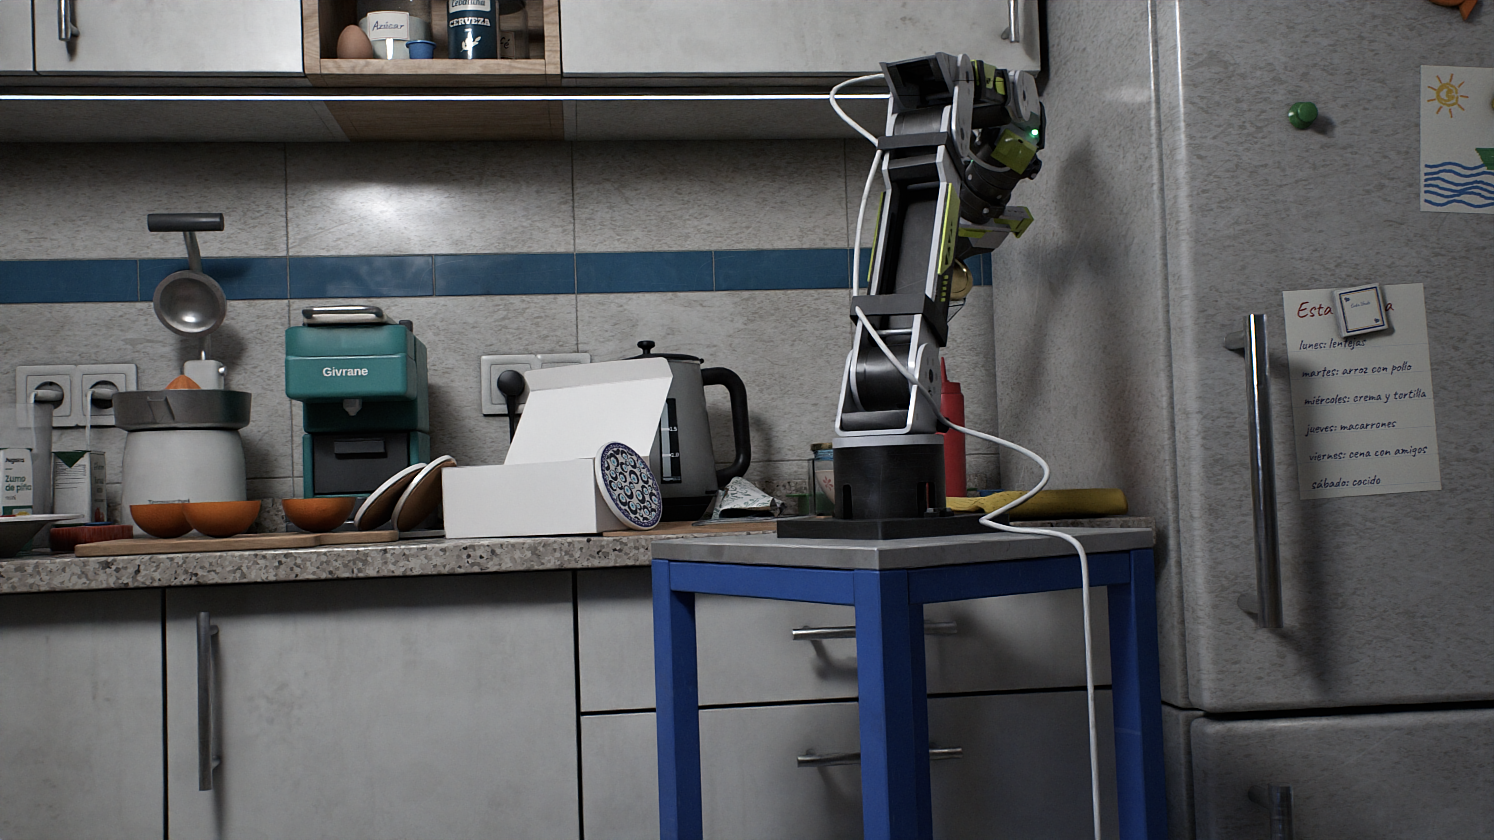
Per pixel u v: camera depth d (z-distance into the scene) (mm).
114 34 1652
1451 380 1440
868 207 2078
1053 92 1785
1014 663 1478
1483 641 1431
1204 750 1407
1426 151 1448
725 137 2046
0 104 1766
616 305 2032
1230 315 1418
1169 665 1483
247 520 1433
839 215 2073
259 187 1985
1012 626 1480
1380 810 1411
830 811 1450
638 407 1575
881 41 1751
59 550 1606
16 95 1696
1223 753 1397
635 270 2037
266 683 1396
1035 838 1472
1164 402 1476
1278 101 1434
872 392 1199
